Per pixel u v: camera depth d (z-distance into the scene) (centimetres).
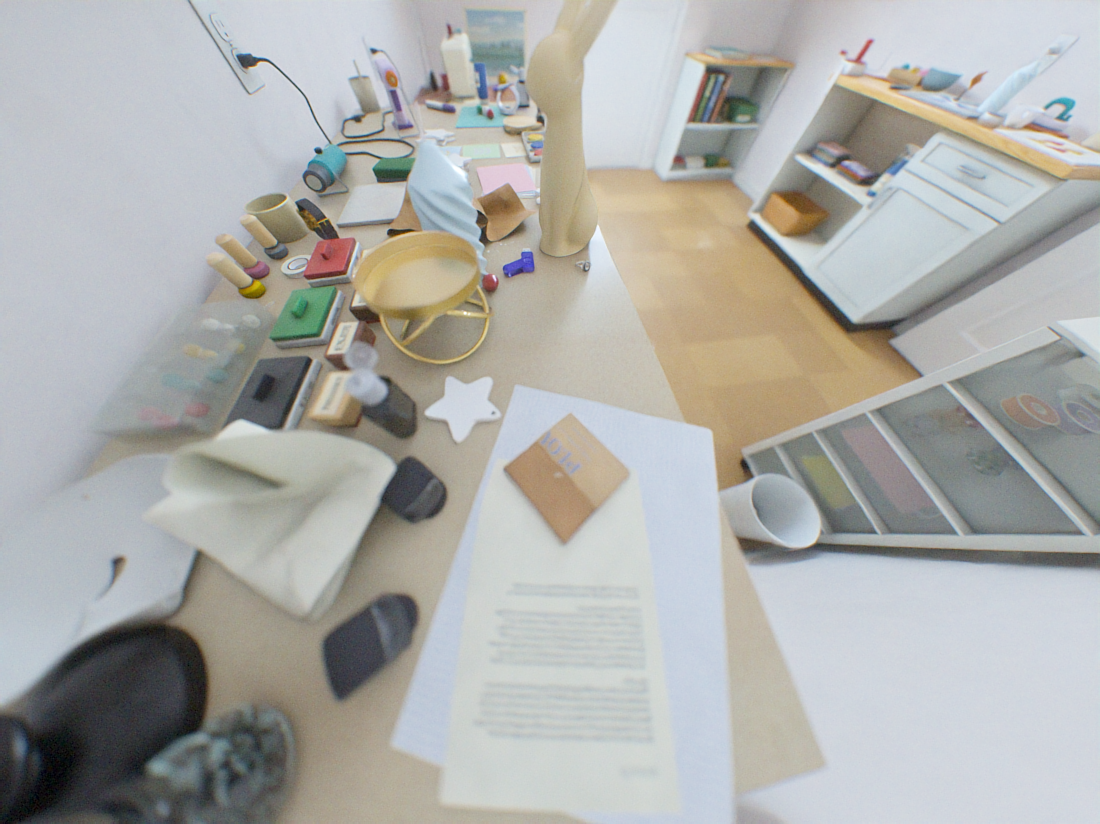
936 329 130.8
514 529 21.3
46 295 22.2
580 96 25.8
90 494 19.2
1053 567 41.4
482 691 16.5
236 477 19.7
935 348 132.1
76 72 24.4
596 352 30.8
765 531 76.9
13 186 20.6
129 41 28.7
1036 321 102.2
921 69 126.3
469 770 14.8
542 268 38.6
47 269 22.4
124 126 28.2
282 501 19.9
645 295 167.3
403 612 17.5
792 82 191.9
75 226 24.2
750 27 189.5
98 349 25.3
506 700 16.3
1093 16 84.8
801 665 32.0
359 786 14.4
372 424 25.8
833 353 146.1
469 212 28.5
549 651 17.6
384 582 19.4
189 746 12.1
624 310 34.4
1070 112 93.3
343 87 74.9
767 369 139.6
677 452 24.8
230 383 27.9
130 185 28.6
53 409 22.1
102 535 19.3
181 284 33.1
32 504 20.4
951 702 22.6
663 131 239.1
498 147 61.9
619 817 14.0
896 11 134.1
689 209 224.8
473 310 34.0
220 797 11.1
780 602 51.1
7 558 16.9
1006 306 109.0
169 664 15.5
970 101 114.6
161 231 31.3
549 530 21.3
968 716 20.9
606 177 253.6
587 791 14.4
